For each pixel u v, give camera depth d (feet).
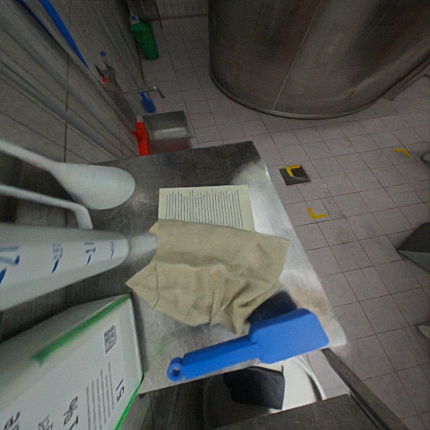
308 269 0.901
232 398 2.114
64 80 1.187
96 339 0.563
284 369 2.298
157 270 0.888
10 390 0.341
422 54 3.604
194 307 0.811
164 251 0.922
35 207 0.828
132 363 0.684
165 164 1.139
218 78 5.319
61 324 0.586
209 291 0.814
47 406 0.386
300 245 0.947
